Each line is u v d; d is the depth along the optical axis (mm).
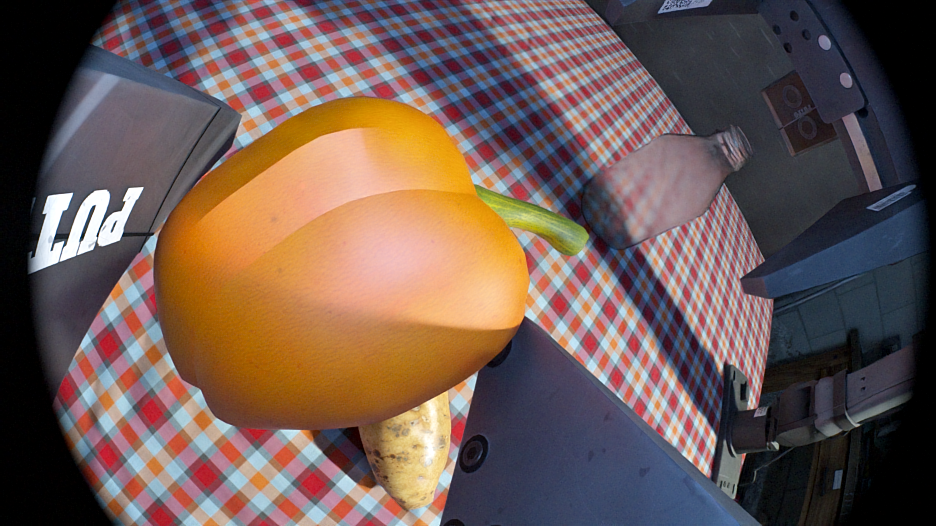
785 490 1316
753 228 697
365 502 200
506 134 362
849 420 257
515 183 347
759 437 372
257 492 168
